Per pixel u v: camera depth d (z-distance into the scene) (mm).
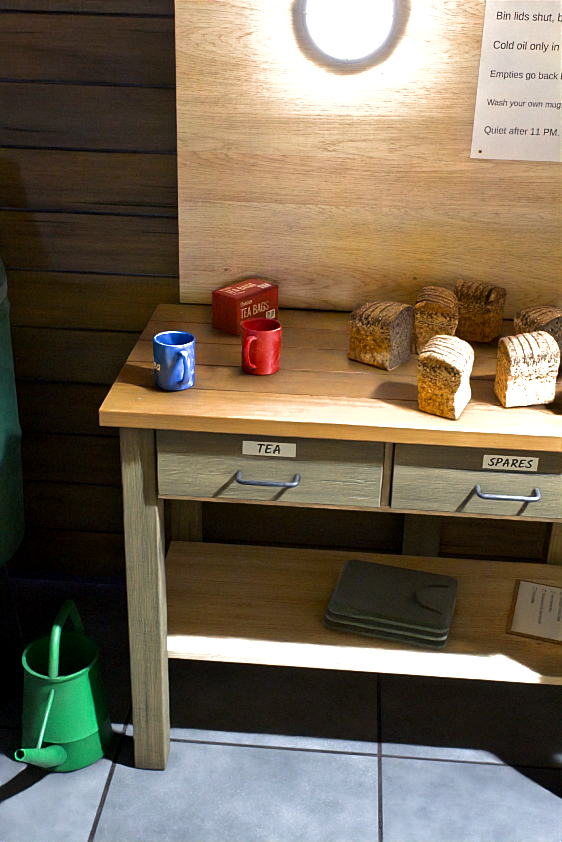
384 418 1916
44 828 2166
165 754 2312
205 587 2483
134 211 2490
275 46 2208
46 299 2603
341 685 2602
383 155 2287
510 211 2318
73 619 2409
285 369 2121
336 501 1983
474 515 1990
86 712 2279
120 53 2337
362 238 2370
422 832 2182
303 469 1959
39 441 2777
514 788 2302
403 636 2299
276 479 1972
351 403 1973
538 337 1970
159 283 2562
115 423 1927
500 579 2545
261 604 2426
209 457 1963
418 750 2402
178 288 2564
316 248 2388
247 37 2204
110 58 2344
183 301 2468
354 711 2517
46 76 2371
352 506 2002
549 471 1921
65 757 2280
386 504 1994
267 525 2833
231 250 2406
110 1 2292
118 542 2894
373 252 2382
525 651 2292
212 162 2323
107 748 2363
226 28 2200
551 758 2390
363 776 2324
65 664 2411
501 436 1877
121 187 2467
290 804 2244
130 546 2074
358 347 2152
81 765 2310
